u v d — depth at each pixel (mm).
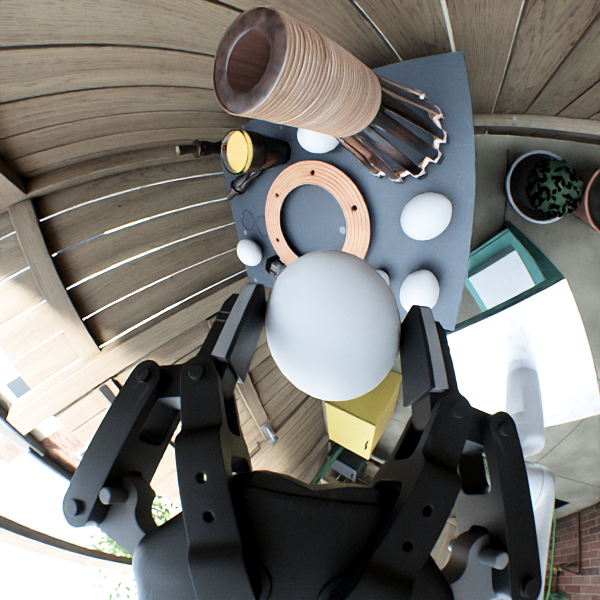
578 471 735
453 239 277
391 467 55
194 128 474
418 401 66
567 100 181
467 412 50
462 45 161
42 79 90
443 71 161
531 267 697
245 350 79
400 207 308
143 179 574
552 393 328
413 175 252
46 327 428
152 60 164
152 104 280
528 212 551
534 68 144
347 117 113
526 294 337
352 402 1569
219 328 78
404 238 329
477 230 914
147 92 235
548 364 324
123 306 625
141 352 633
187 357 799
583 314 629
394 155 189
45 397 384
